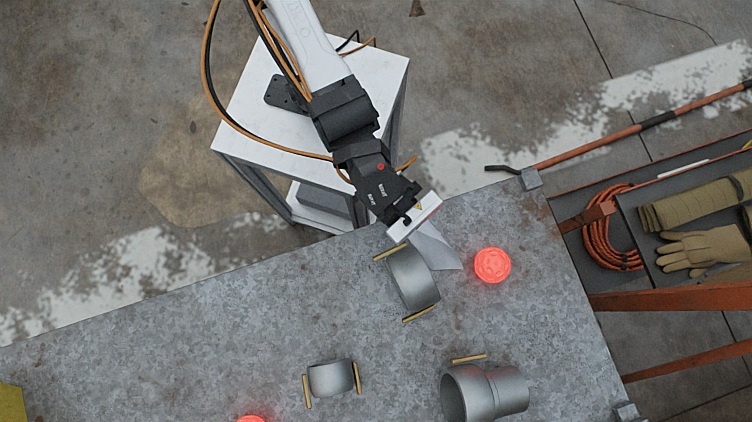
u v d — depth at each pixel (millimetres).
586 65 1972
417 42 1988
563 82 1955
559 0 2036
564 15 2021
